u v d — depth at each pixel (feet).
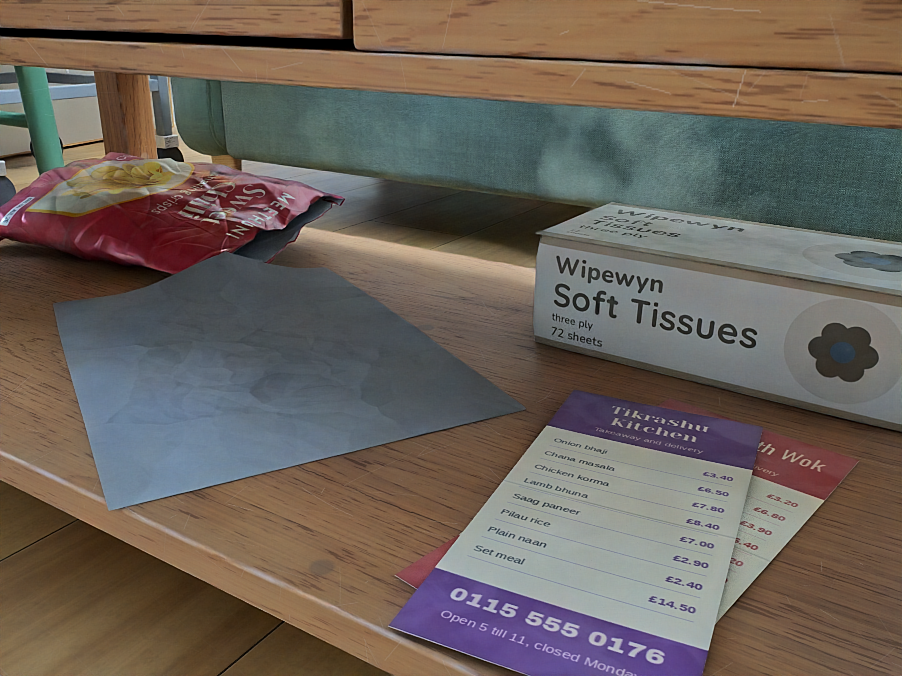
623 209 1.861
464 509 1.141
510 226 4.535
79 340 1.701
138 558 1.733
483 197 5.253
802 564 1.037
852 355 1.374
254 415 1.395
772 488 1.198
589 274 1.606
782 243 1.596
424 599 0.945
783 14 0.533
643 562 1.020
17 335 1.727
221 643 1.503
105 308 1.886
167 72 0.849
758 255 1.512
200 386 1.500
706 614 0.930
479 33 0.650
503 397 1.475
